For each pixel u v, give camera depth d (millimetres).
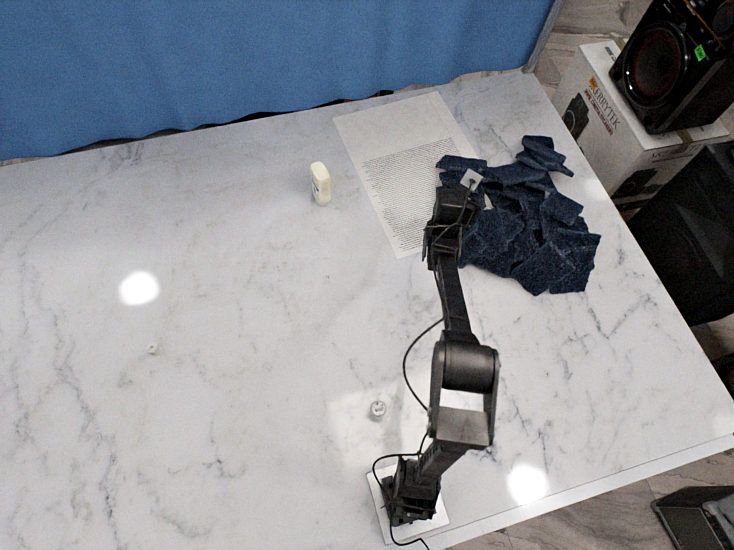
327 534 1013
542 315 1254
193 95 1389
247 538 1004
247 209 1363
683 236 1732
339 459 1079
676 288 1883
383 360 1184
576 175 1464
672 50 1666
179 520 1014
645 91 1830
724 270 1634
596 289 1294
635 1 3050
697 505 1510
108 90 1288
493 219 1299
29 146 1373
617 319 1257
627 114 1912
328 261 1300
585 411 1148
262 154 1452
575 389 1171
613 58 2054
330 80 1477
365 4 1271
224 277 1267
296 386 1148
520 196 1361
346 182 1418
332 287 1266
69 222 1322
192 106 1420
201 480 1049
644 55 1815
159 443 1079
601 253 1345
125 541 993
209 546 995
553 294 1282
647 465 1102
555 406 1151
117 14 1131
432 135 1511
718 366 1880
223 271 1275
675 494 1723
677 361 1213
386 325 1225
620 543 1690
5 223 1313
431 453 717
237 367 1163
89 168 1405
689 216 1689
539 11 1464
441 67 1547
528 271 1257
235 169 1424
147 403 1117
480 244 1245
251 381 1149
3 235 1296
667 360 1213
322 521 1023
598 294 1288
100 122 1390
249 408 1121
